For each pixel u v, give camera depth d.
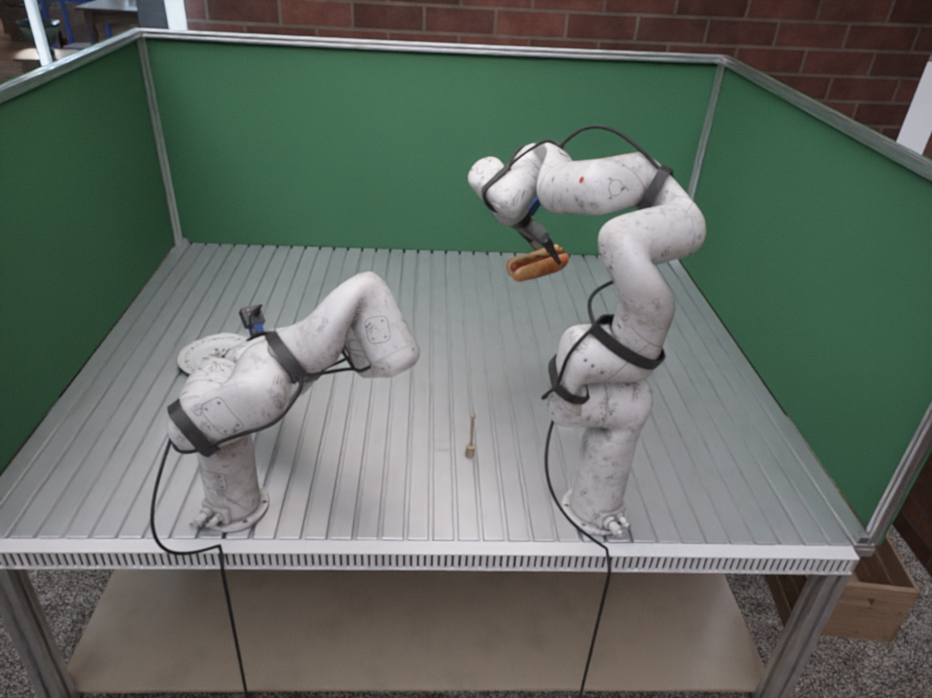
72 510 1.289
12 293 1.386
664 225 1.008
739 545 1.294
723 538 1.303
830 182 1.487
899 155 1.252
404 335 1.124
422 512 1.322
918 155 1.222
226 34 1.936
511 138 2.131
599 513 1.282
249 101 2.052
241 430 1.067
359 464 1.426
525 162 1.289
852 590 1.949
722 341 1.908
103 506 1.300
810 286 1.552
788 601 2.053
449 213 2.255
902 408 1.250
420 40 2.137
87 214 1.682
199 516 1.242
